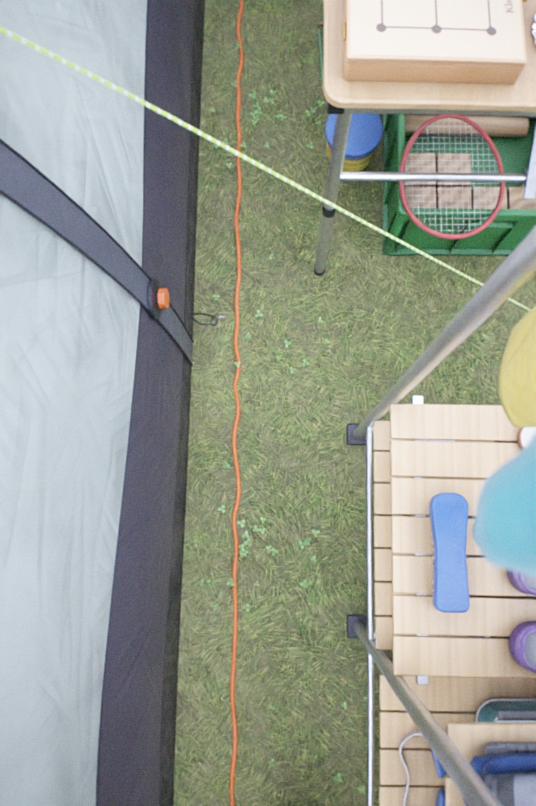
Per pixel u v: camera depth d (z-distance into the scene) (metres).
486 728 0.718
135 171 1.072
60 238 0.824
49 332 0.804
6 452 0.735
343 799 1.376
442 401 1.501
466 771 0.586
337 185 1.138
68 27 0.854
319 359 1.519
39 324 0.784
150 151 1.154
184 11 1.429
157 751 1.261
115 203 0.980
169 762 1.351
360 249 1.558
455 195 1.403
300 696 1.408
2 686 0.730
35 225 0.774
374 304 1.537
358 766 1.386
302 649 1.423
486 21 0.819
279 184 1.585
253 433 1.495
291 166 1.592
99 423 0.942
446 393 1.503
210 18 1.655
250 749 1.394
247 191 1.584
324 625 1.430
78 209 0.860
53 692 0.832
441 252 1.533
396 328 1.528
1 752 0.724
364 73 0.842
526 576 0.922
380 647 1.110
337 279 1.548
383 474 1.154
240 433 1.495
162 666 1.294
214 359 1.523
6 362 0.730
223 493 1.475
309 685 1.412
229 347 1.526
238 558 1.453
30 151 0.766
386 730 1.048
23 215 0.752
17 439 0.751
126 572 1.061
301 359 1.520
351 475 1.478
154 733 1.240
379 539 1.137
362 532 1.458
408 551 0.957
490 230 1.430
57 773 0.842
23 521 0.765
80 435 0.886
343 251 1.558
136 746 1.131
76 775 0.903
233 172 1.591
